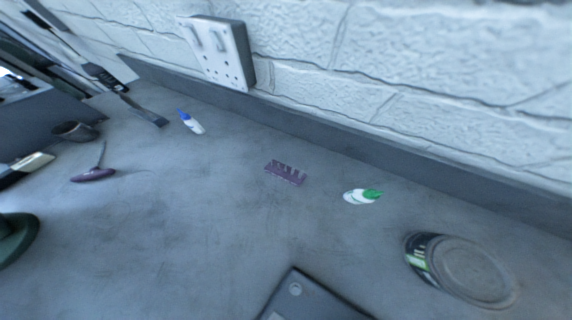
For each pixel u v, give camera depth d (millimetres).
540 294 221
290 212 298
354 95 233
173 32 308
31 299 237
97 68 471
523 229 269
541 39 115
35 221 300
